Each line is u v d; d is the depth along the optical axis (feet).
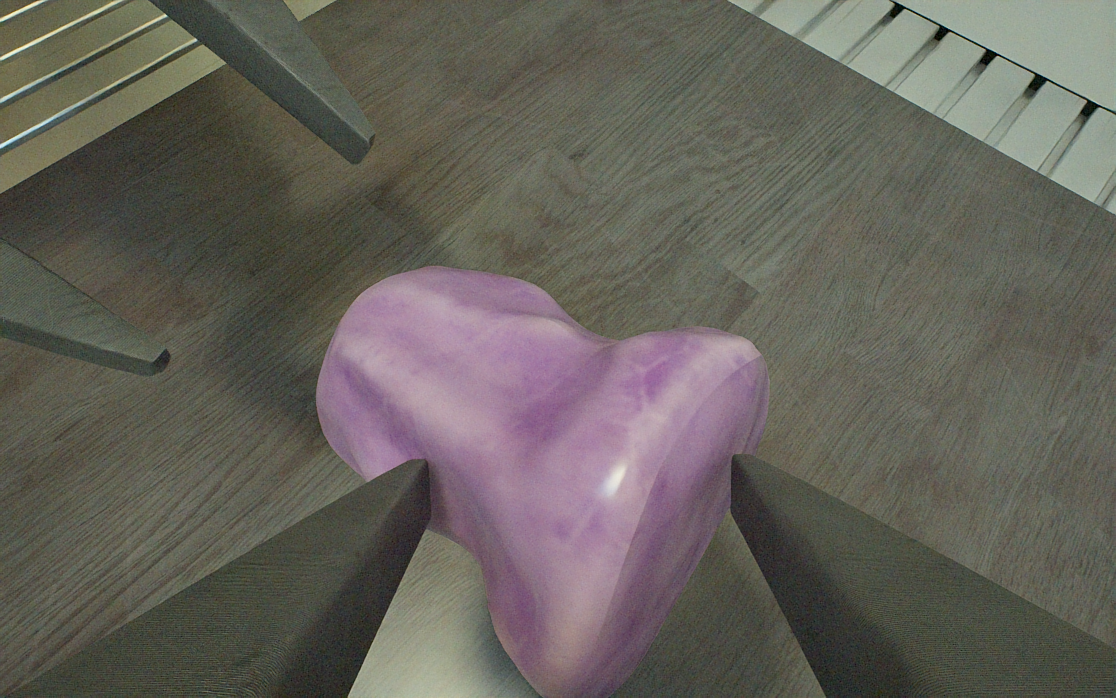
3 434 1.213
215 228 1.450
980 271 1.471
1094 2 1.616
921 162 1.621
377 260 1.425
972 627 0.248
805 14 1.891
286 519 1.159
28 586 1.092
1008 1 1.737
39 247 1.410
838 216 1.530
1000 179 1.605
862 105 1.709
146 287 1.373
